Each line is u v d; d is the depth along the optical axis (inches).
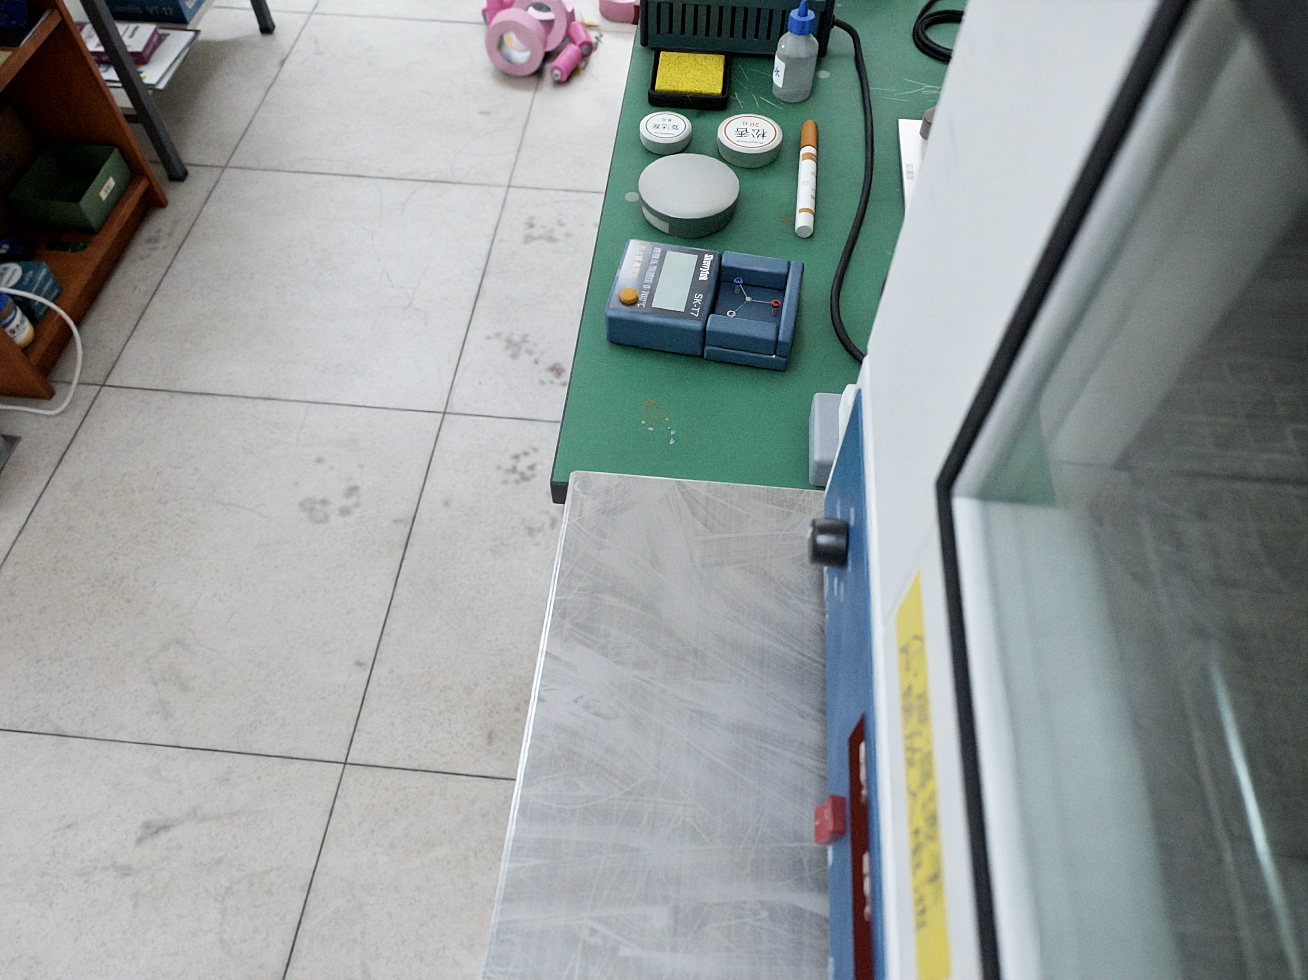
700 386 24.66
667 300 24.56
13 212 67.33
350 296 68.20
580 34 85.19
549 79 83.98
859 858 11.39
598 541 17.82
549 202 74.38
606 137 79.24
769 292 25.80
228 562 55.52
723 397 24.46
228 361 64.51
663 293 24.70
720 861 14.55
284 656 52.16
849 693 13.13
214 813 47.28
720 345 24.47
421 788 48.09
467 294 68.45
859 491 13.67
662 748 15.56
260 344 65.43
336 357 64.82
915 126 30.76
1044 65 7.34
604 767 15.37
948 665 8.61
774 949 13.86
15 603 53.85
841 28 33.45
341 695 50.90
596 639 16.67
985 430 8.28
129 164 70.21
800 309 26.31
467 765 48.79
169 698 50.71
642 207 28.35
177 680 51.30
